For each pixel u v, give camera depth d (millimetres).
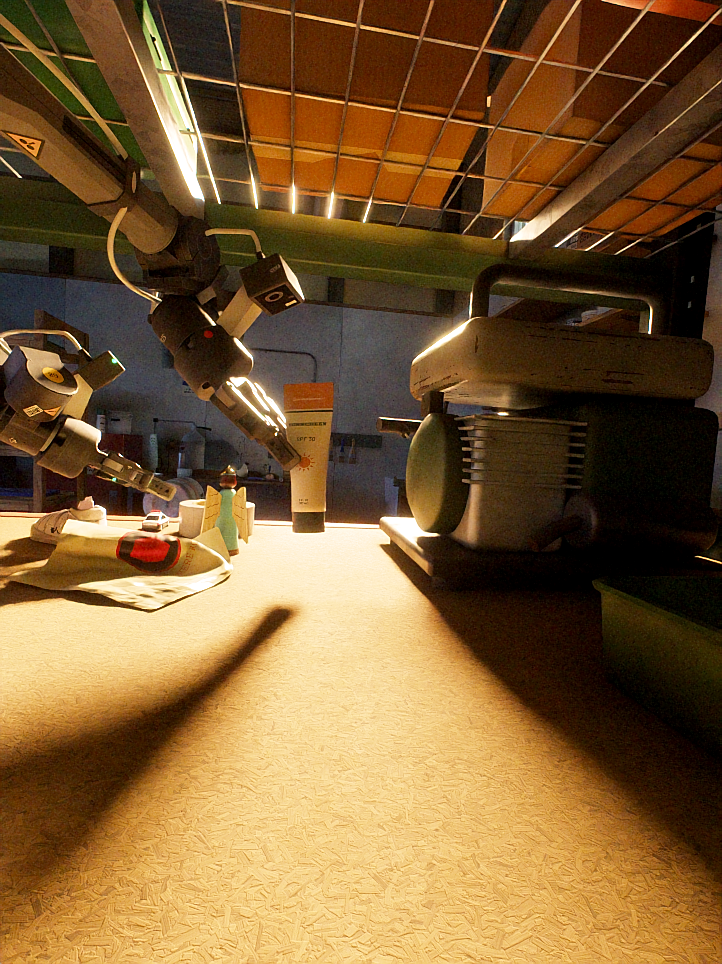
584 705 296
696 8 440
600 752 249
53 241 804
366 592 504
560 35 612
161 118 554
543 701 298
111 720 253
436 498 555
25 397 549
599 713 288
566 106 553
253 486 4524
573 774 231
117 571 514
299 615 424
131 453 4060
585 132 607
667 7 441
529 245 826
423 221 4698
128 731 244
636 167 592
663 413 551
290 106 591
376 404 4627
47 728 243
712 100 477
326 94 568
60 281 4141
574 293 909
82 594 446
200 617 406
